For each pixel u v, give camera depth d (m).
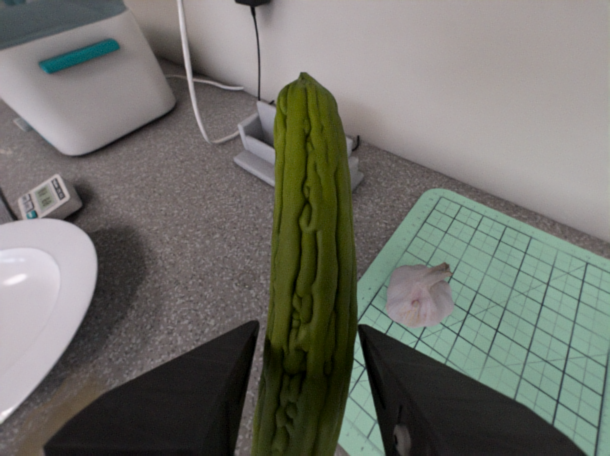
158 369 0.061
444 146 0.306
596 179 0.232
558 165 0.244
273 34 0.361
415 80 0.277
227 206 0.319
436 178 0.327
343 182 0.093
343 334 0.080
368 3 0.257
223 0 0.380
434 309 0.187
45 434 0.191
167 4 0.475
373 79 0.308
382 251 0.264
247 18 0.373
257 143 0.331
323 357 0.075
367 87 0.321
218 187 0.341
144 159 0.386
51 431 0.192
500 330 0.213
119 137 0.411
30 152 0.415
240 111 0.454
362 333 0.093
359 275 0.253
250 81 0.467
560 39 0.190
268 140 0.368
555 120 0.223
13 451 0.187
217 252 0.279
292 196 0.089
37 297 0.249
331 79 0.348
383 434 0.067
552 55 0.198
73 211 0.319
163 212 0.319
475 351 0.205
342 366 0.079
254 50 0.407
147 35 0.607
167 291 0.255
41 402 0.204
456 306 0.227
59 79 0.322
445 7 0.221
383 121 0.339
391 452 0.061
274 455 0.074
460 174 0.317
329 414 0.075
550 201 0.270
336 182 0.092
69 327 0.199
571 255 0.250
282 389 0.077
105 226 0.311
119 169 0.376
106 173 0.372
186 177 0.356
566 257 0.249
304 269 0.080
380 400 0.071
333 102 0.106
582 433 0.172
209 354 0.070
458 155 0.302
